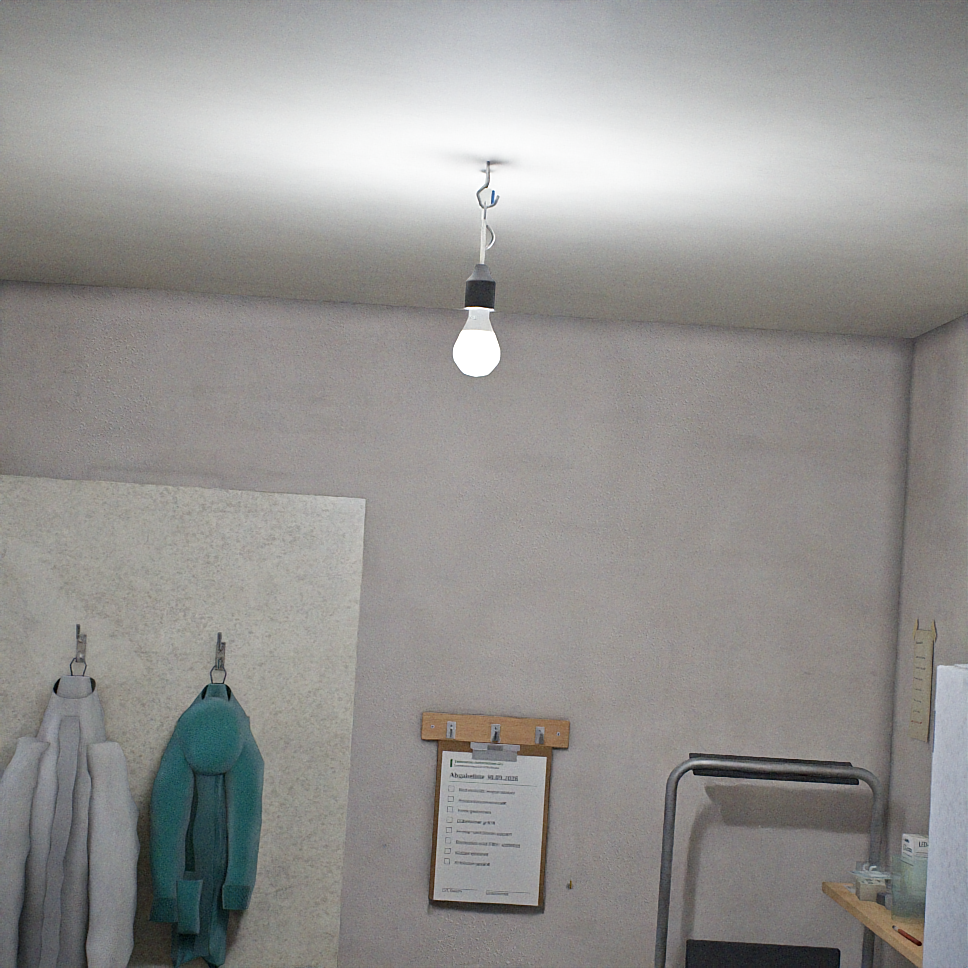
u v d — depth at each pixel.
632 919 4.332
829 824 4.350
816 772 4.089
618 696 4.346
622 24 2.053
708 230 3.209
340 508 4.155
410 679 4.334
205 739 4.001
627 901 4.333
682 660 4.353
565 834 4.333
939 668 2.253
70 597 4.116
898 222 3.045
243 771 4.008
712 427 4.371
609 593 4.353
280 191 3.097
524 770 4.291
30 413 4.329
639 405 4.368
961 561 3.889
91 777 3.976
